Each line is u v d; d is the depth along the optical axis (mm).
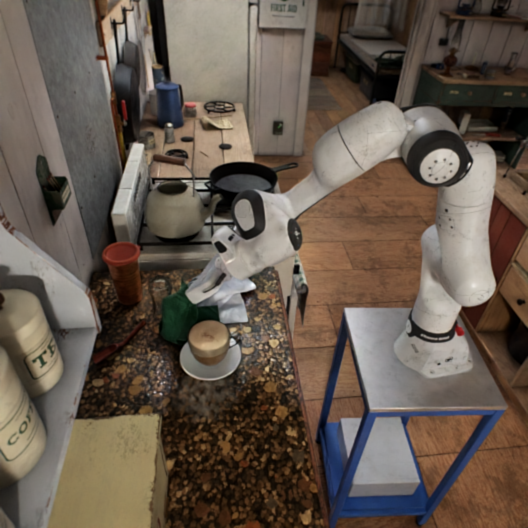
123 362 1029
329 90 5849
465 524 1670
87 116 1280
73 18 1181
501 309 2254
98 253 1353
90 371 1004
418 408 1115
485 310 2261
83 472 628
